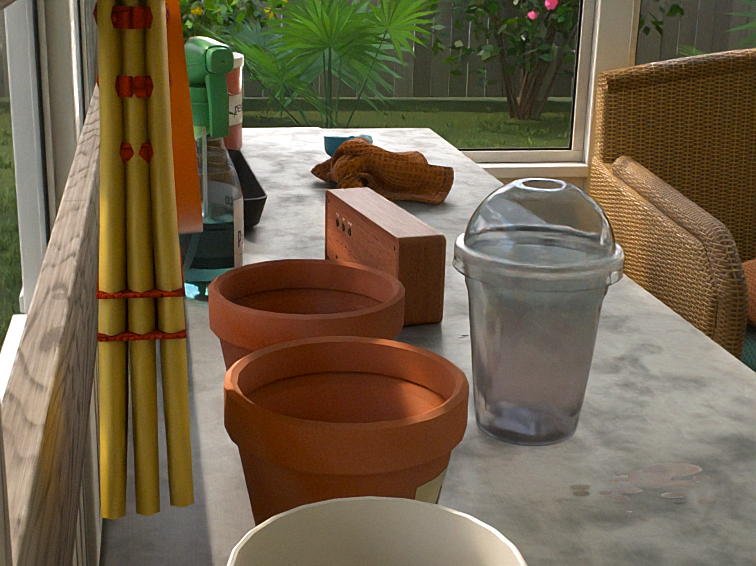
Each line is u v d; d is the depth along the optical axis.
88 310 0.749
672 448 0.704
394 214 0.949
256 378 0.556
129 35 0.424
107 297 0.431
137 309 0.434
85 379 0.698
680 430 0.729
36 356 0.520
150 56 0.429
